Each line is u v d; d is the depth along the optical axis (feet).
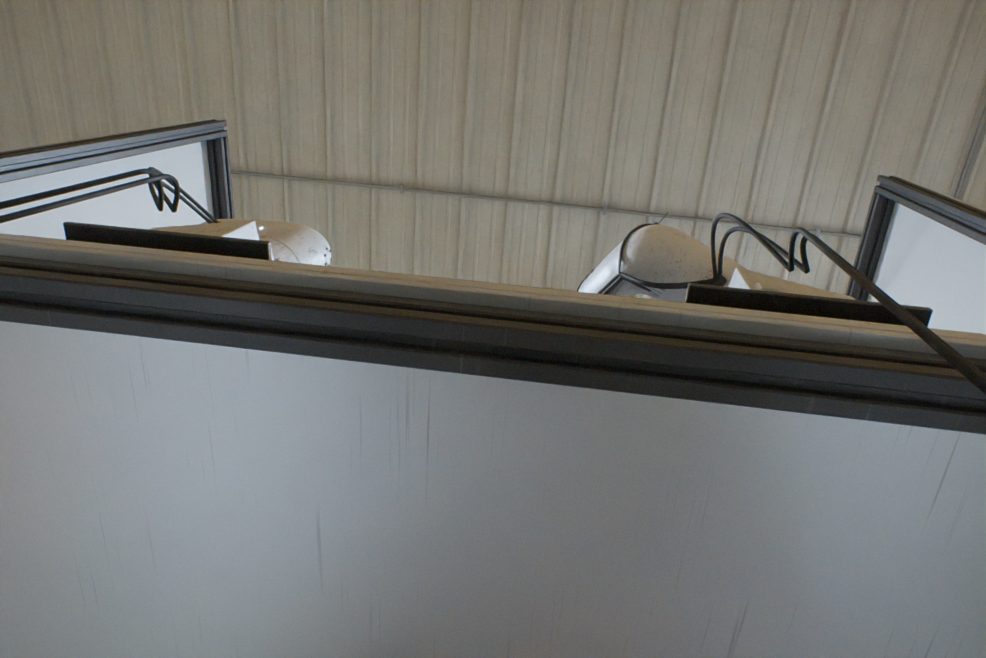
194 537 1.977
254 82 10.895
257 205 11.683
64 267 1.645
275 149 11.271
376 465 1.798
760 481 1.669
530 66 10.278
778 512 1.695
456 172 11.030
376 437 1.765
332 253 11.777
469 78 10.397
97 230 1.859
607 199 10.834
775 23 9.639
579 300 1.562
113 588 2.098
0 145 11.876
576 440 1.692
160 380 1.785
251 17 10.530
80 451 1.910
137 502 1.955
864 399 1.432
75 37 11.000
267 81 10.858
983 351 1.477
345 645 2.063
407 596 1.957
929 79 9.654
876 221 3.949
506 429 1.706
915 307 1.656
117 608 2.129
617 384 1.483
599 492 1.740
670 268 2.395
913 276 3.596
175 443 1.857
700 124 10.266
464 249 11.478
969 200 10.187
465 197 11.103
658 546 1.780
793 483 1.659
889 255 3.899
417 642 2.020
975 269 3.047
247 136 11.249
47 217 3.090
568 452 1.708
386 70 10.570
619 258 2.494
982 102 9.680
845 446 1.604
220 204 4.460
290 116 11.033
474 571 1.890
